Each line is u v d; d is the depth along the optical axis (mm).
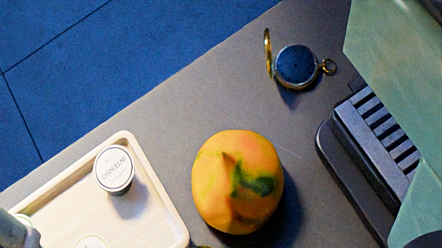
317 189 628
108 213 663
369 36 448
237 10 1747
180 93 700
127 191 664
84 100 1756
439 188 450
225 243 630
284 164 645
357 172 606
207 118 682
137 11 1820
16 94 1813
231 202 597
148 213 653
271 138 658
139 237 646
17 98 1808
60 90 1785
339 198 621
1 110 1806
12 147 1755
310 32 690
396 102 453
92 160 682
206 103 688
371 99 602
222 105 683
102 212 665
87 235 632
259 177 596
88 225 663
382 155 581
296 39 691
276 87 677
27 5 1917
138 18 1811
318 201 624
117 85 1749
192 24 1763
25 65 1842
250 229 610
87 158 680
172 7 1798
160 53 1754
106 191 672
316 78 670
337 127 608
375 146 586
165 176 669
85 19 1851
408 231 522
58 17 1875
